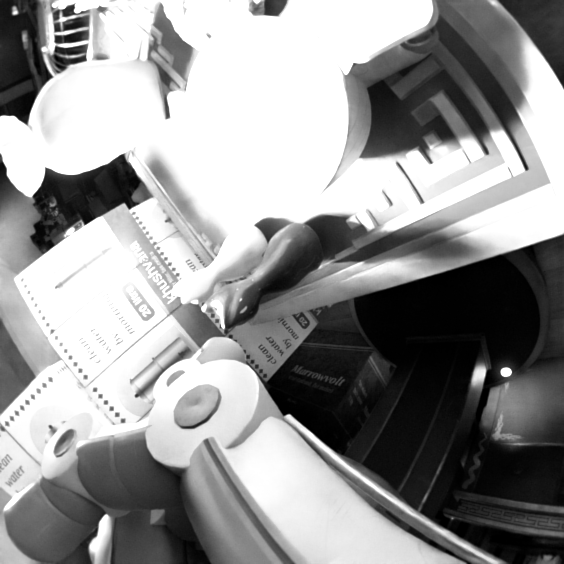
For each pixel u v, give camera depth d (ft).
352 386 3.201
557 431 1.155
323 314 2.425
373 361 3.535
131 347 1.435
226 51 0.294
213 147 0.469
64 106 0.432
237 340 1.938
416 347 2.063
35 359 9.577
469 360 1.523
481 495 1.287
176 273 1.863
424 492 0.974
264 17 0.203
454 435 1.160
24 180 0.463
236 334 1.945
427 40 0.170
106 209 8.549
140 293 1.542
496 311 1.418
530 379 1.795
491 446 1.632
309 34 0.200
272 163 0.532
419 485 1.031
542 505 0.785
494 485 1.295
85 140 0.559
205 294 0.741
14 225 10.062
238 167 0.506
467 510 1.290
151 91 0.636
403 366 1.979
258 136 0.514
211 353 0.352
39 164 0.499
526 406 1.625
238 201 0.474
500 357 1.570
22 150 0.406
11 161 0.386
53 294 1.204
